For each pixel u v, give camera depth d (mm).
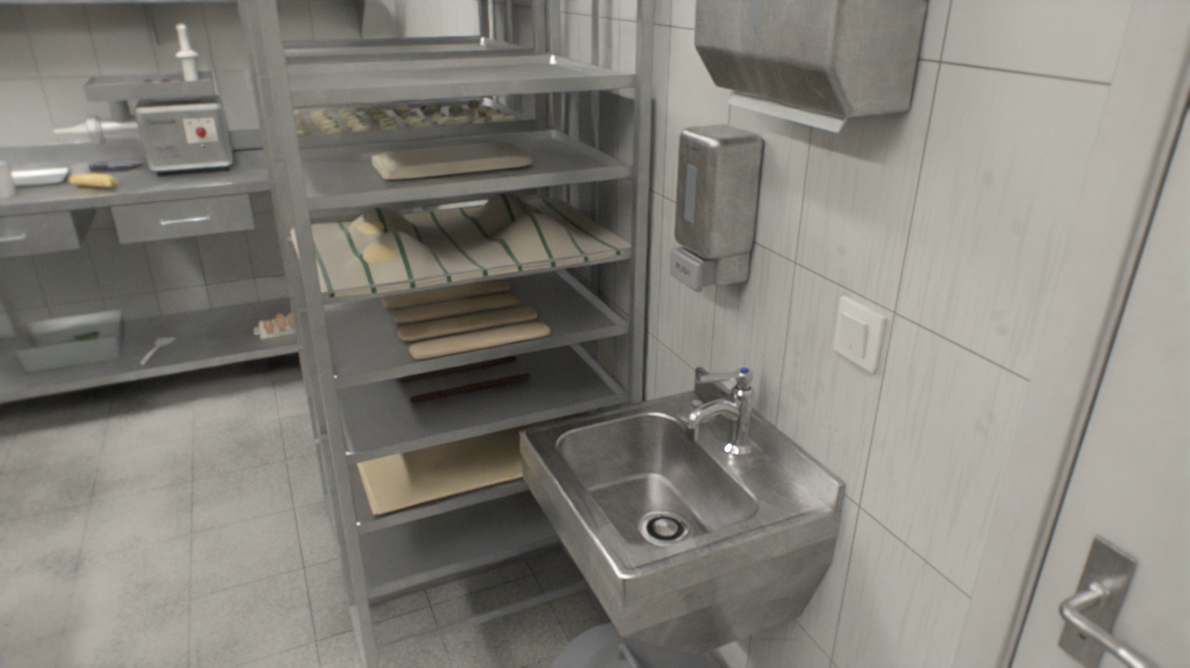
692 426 1216
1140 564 746
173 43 3072
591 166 1557
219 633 2047
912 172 916
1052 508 822
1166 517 716
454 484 1676
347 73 1560
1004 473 870
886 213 965
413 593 2182
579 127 1778
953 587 969
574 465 1356
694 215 1201
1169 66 638
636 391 1670
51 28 2896
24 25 2860
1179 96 645
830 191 1050
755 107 1039
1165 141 661
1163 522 719
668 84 1388
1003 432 862
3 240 2553
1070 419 775
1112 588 772
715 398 1398
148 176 2885
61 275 3221
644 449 1409
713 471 1269
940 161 877
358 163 1568
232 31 3139
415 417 1630
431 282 1401
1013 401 843
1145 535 737
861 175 993
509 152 1542
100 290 3303
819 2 825
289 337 3216
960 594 961
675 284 1491
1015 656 902
